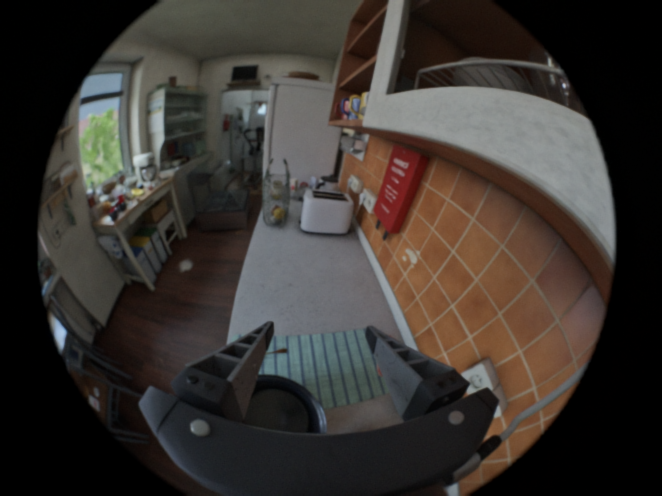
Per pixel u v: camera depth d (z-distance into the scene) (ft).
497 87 0.260
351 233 3.114
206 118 6.318
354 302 1.920
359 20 0.946
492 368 0.553
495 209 0.780
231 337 1.295
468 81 0.373
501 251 0.733
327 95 3.196
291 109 3.308
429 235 1.476
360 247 2.817
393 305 1.899
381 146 2.372
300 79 2.846
